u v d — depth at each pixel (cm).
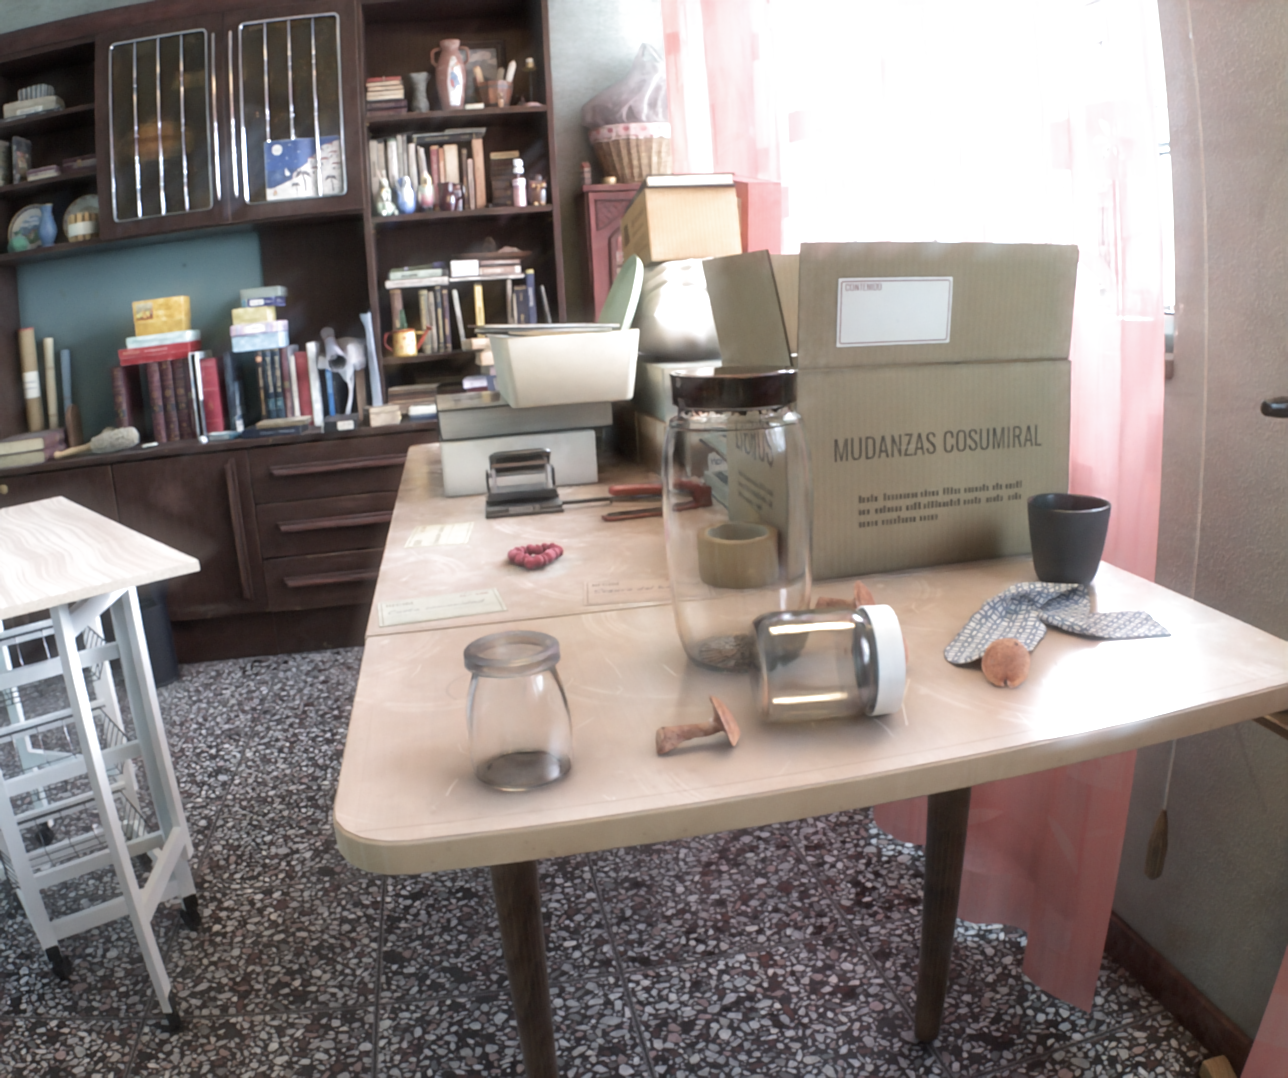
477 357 309.5
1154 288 103.4
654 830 60.1
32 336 304.1
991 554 108.3
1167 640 80.4
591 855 189.9
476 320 330.8
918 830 178.6
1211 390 116.7
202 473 292.0
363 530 306.4
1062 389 105.7
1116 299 107.0
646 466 179.2
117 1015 139.0
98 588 118.9
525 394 155.1
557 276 317.4
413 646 90.7
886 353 100.0
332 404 316.5
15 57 261.9
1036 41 155.1
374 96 295.0
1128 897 141.8
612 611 98.0
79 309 311.9
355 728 73.2
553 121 305.3
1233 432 113.5
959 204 149.6
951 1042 130.7
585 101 331.8
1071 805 125.1
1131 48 97.3
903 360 100.7
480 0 295.7
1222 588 118.4
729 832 195.7
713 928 164.3
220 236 317.2
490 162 322.4
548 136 306.2
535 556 114.0
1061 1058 123.7
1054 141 122.2
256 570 302.2
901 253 96.2
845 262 95.3
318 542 304.3
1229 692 68.8
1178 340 121.8
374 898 176.6
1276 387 104.7
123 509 289.0
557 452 163.5
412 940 163.6
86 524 159.4
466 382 310.3
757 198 180.8
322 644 315.4
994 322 101.3
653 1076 129.5
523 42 320.8
